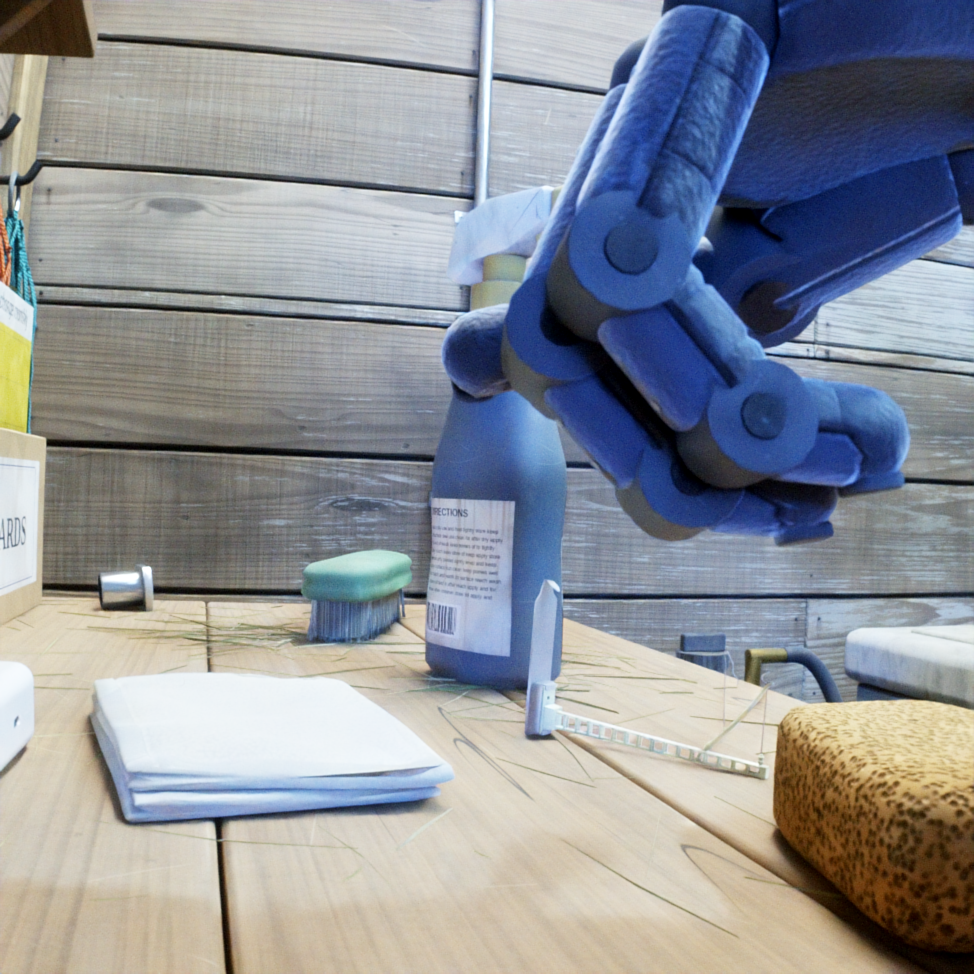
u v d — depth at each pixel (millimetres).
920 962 209
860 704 296
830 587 1709
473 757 385
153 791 290
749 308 193
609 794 340
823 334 1707
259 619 766
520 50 1568
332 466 1493
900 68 149
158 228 1427
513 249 542
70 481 1396
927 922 204
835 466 135
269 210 1469
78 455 1399
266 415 1469
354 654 621
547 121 1580
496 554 525
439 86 1535
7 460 652
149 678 405
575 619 1591
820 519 153
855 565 1722
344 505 1498
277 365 1473
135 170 1431
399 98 1519
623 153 136
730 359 132
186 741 310
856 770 234
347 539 1499
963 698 1223
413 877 258
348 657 609
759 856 280
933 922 204
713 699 511
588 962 210
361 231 1504
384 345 1513
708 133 136
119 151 1412
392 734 345
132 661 552
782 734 286
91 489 1404
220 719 333
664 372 134
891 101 162
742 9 139
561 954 214
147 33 1419
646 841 292
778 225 189
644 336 134
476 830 298
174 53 1431
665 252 133
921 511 1759
